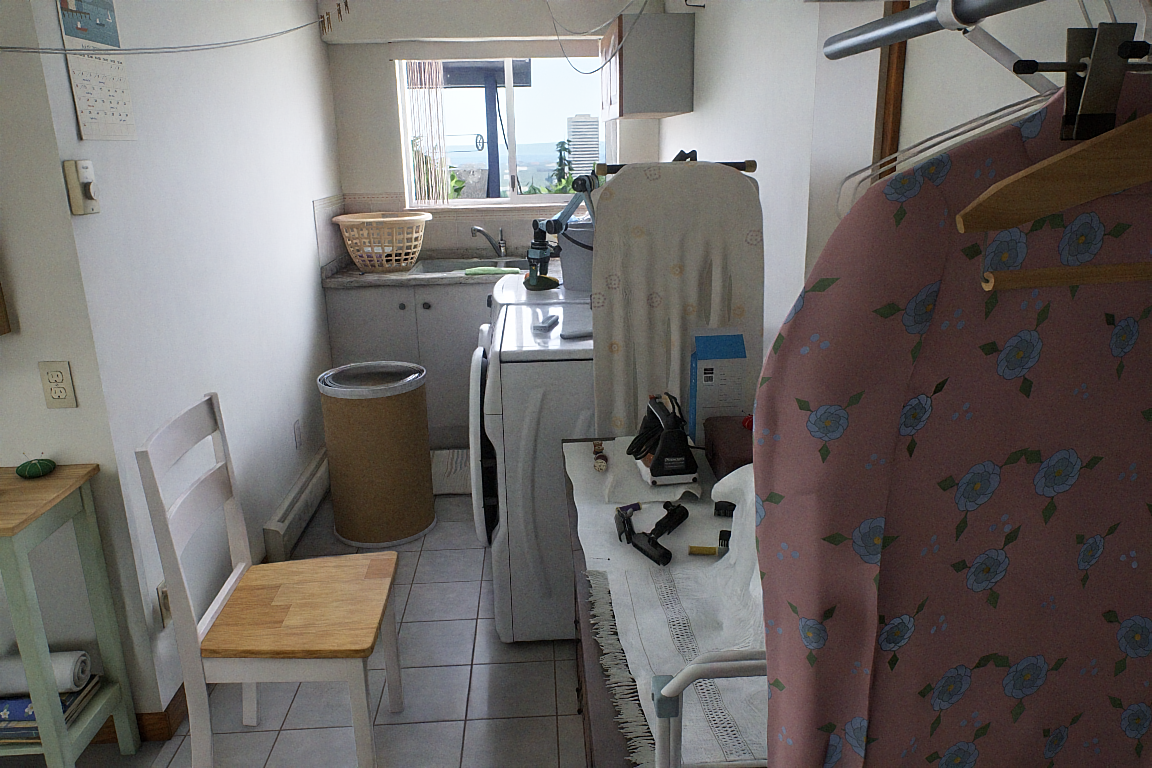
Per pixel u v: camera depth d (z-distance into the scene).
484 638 2.634
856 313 0.518
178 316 2.370
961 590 0.592
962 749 0.627
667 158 4.202
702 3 3.238
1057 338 0.543
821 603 0.576
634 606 1.407
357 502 3.206
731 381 2.110
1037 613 0.596
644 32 3.395
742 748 1.069
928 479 0.559
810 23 2.011
